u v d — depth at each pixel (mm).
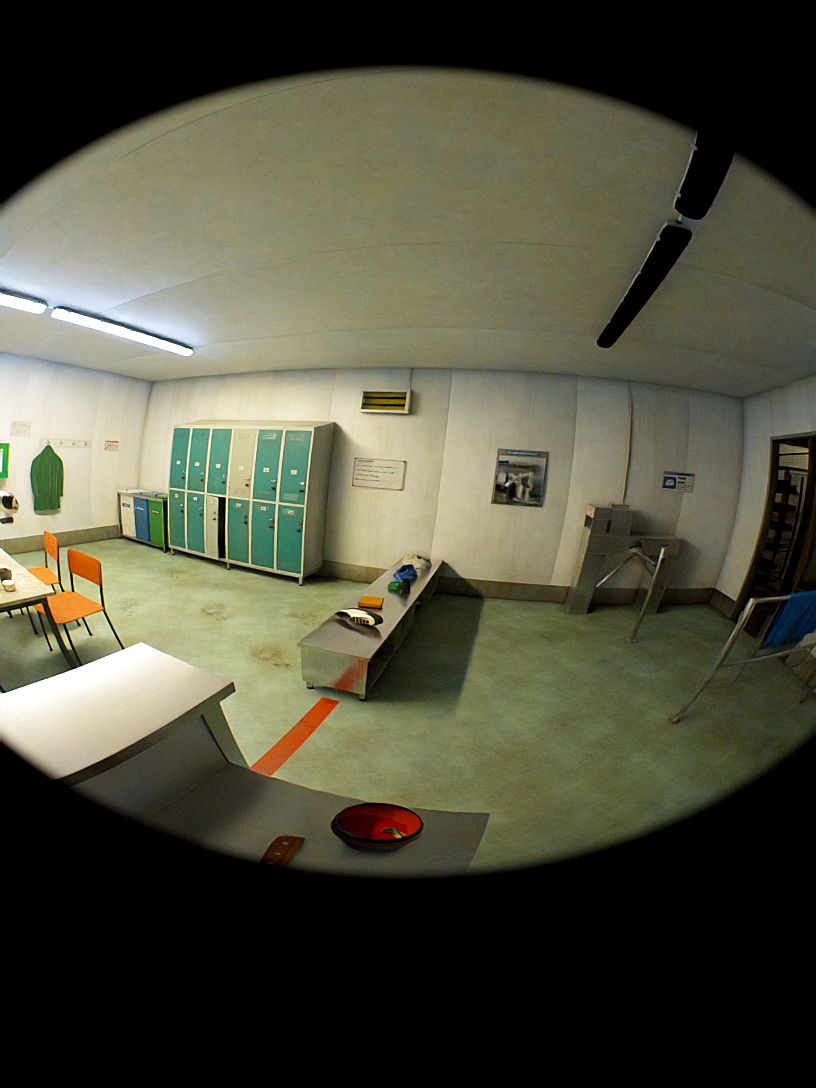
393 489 3754
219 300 1926
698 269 1016
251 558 3663
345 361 3558
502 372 3496
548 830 420
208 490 3768
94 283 1338
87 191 443
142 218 825
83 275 1194
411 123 441
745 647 1800
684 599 3072
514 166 647
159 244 1100
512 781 880
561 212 895
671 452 3129
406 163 689
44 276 1024
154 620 2210
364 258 1458
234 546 3709
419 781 918
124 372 3854
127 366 3546
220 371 4063
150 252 1158
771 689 1037
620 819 361
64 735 123
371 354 3260
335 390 3888
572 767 925
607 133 319
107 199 573
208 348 3044
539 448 3440
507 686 1840
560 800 658
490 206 938
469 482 3598
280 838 125
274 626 2533
